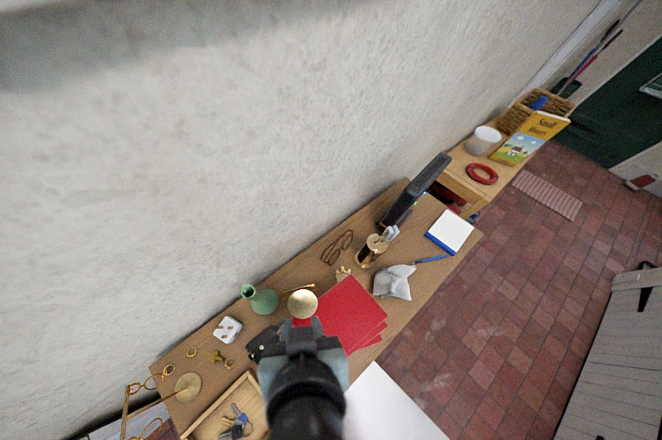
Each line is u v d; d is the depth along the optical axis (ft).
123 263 0.554
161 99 0.349
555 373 3.453
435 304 3.967
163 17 0.281
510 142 2.193
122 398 1.357
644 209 5.353
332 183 1.074
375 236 1.162
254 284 1.454
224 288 1.152
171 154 0.430
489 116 2.828
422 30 0.648
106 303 0.620
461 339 3.686
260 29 0.367
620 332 3.455
